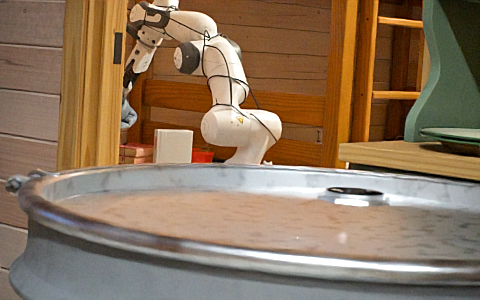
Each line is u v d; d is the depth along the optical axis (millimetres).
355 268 838
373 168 1813
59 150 2909
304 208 1273
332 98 4143
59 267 982
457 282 847
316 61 5816
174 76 5037
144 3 3927
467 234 1160
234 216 1181
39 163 2985
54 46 2940
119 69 2949
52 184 1181
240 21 5333
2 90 3078
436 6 1957
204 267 876
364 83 4161
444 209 1339
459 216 1288
